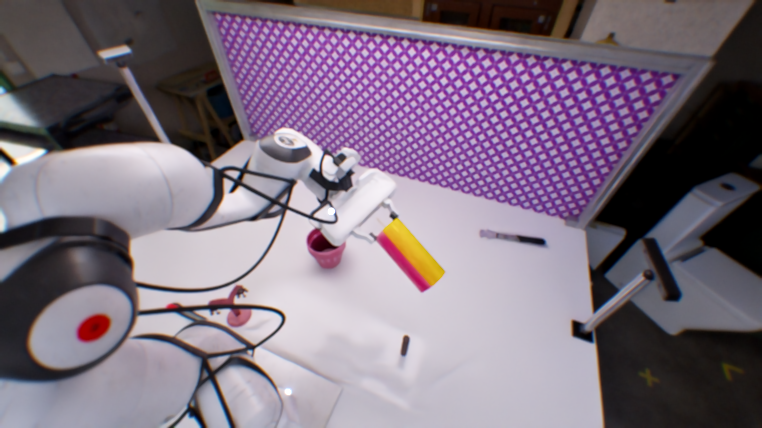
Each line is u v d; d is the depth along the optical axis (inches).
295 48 49.75
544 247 47.37
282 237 47.93
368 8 66.11
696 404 64.09
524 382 33.59
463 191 55.95
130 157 12.74
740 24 103.99
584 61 36.21
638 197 111.51
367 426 30.47
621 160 41.43
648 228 100.39
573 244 47.90
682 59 31.70
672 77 34.11
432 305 40.02
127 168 12.38
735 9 33.69
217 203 16.91
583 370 34.58
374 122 53.41
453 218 51.57
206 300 39.99
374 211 25.98
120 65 40.78
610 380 67.14
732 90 106.28
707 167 103.68
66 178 10.82
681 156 119.78
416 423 30.72
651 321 77.17
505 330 37.77
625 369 68.84
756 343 73.59
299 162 22.68
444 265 44.62
